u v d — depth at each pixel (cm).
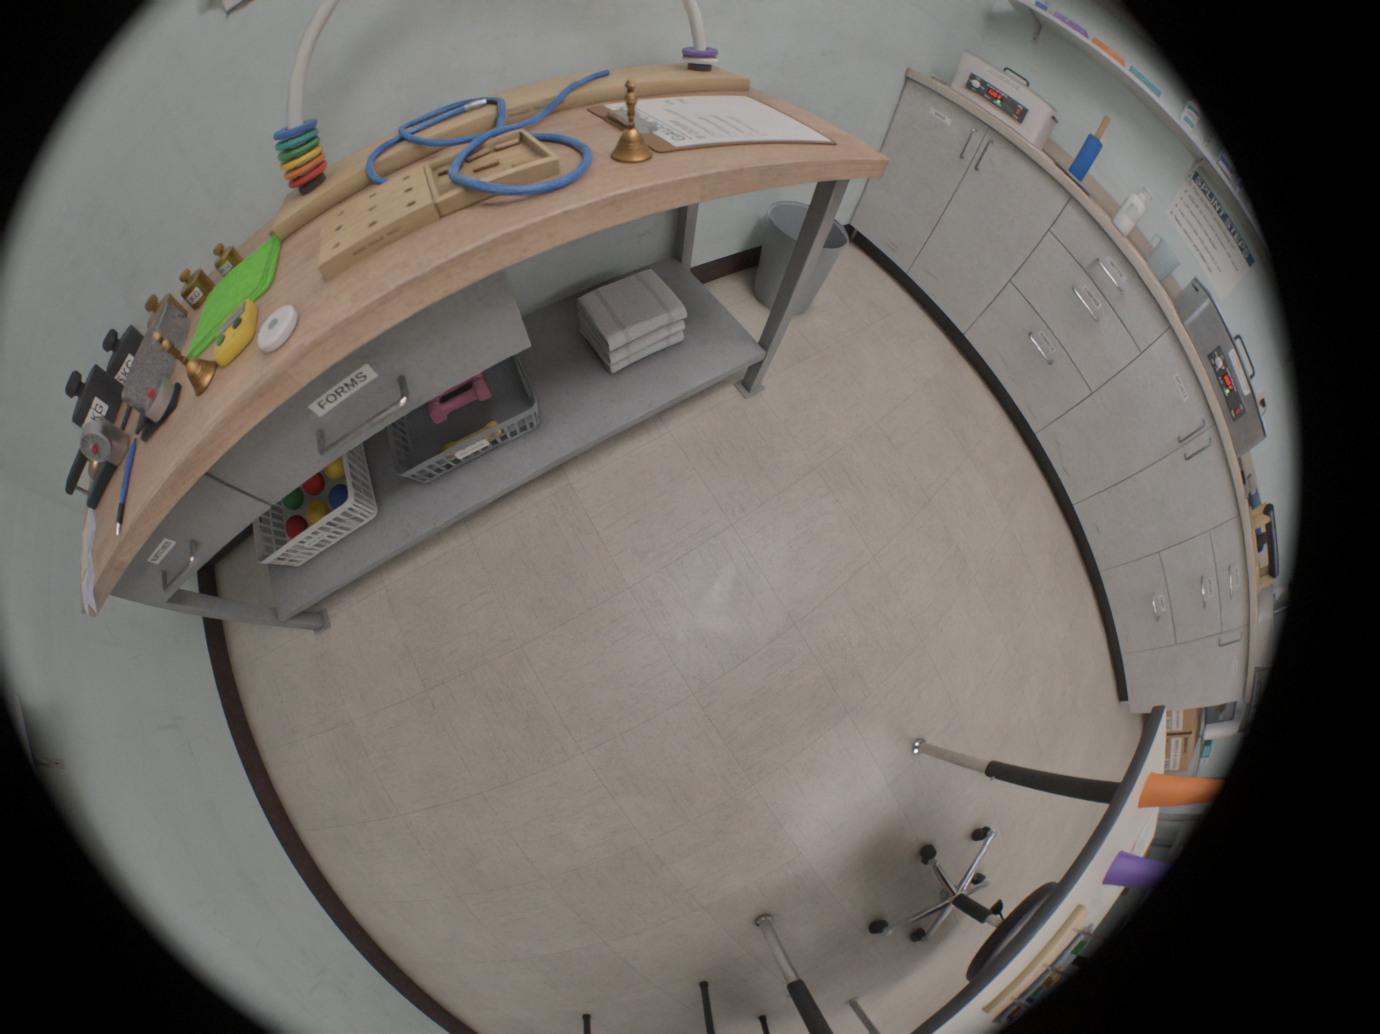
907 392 111.6
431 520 76.5
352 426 39.2
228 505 32.6
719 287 127.7
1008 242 73.2
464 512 78.0
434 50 32.5
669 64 49.5
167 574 29.1
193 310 31.7
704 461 102.6
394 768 69.9
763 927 47.2
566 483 100.6
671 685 81.5
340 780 65.8
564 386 88.4
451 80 39.3
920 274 116.3
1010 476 99.2
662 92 45.4
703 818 67.5
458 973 36.8
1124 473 56.5
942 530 93.3
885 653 81.3
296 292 28.4
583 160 32.2
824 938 43.8
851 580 89.5
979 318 100.5
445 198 29.0
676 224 98.4
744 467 101.8
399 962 34.0
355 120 35.7
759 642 84.7
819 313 123.9
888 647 81.9
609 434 84.8
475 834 64.1
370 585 89.5
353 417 38.2
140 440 22.6
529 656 84.1
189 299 29.0
